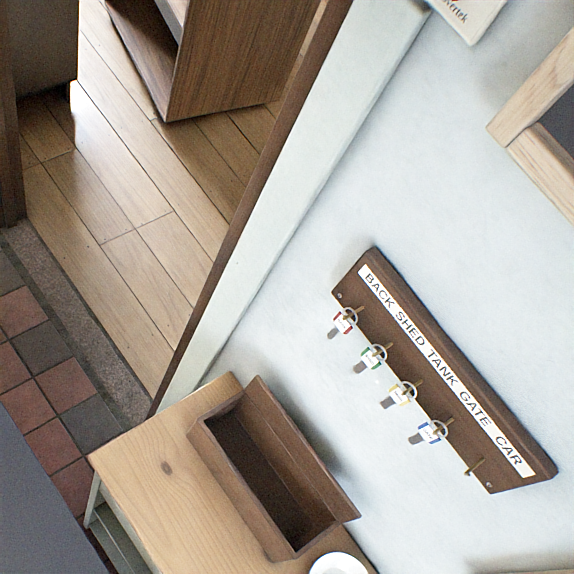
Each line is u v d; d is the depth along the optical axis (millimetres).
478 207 473
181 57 1954
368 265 585
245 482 846
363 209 578
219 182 2232
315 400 831
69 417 1806
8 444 878
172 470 924
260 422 903
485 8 387
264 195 668
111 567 1679
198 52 1965
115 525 1329
